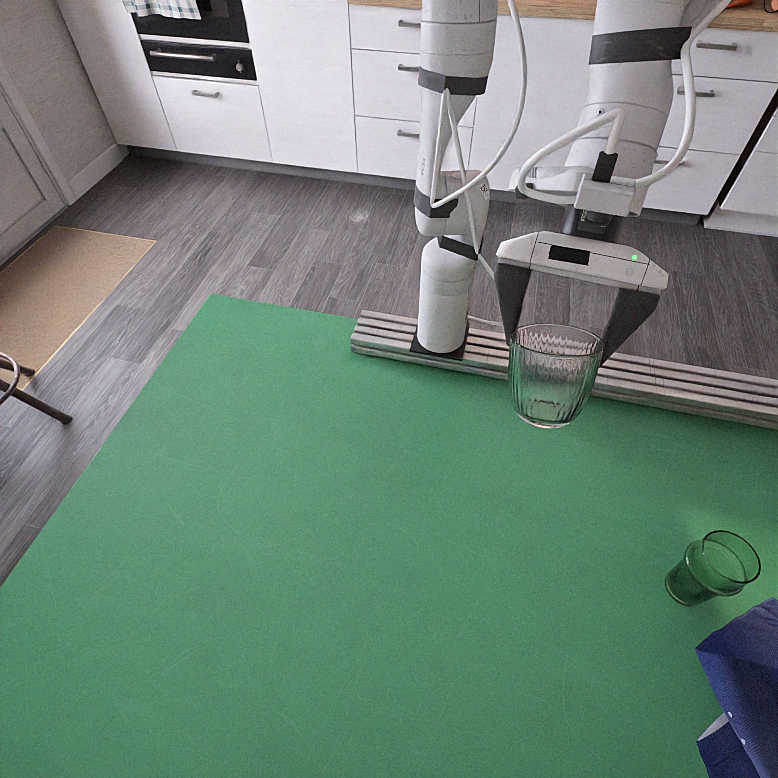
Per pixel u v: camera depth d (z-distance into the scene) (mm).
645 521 783
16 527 1575
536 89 2212
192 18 2273
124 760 600
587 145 421
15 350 2056
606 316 2154
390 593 718
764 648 665
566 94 2198
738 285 2274
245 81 2514
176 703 636
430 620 695
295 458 860
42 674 657
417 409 923
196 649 675
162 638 684
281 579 732
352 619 697
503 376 958
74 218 2656
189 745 608
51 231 2584
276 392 951
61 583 731
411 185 2784
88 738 614
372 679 651
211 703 636
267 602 712
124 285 2309
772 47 1910
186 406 932
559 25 2017
